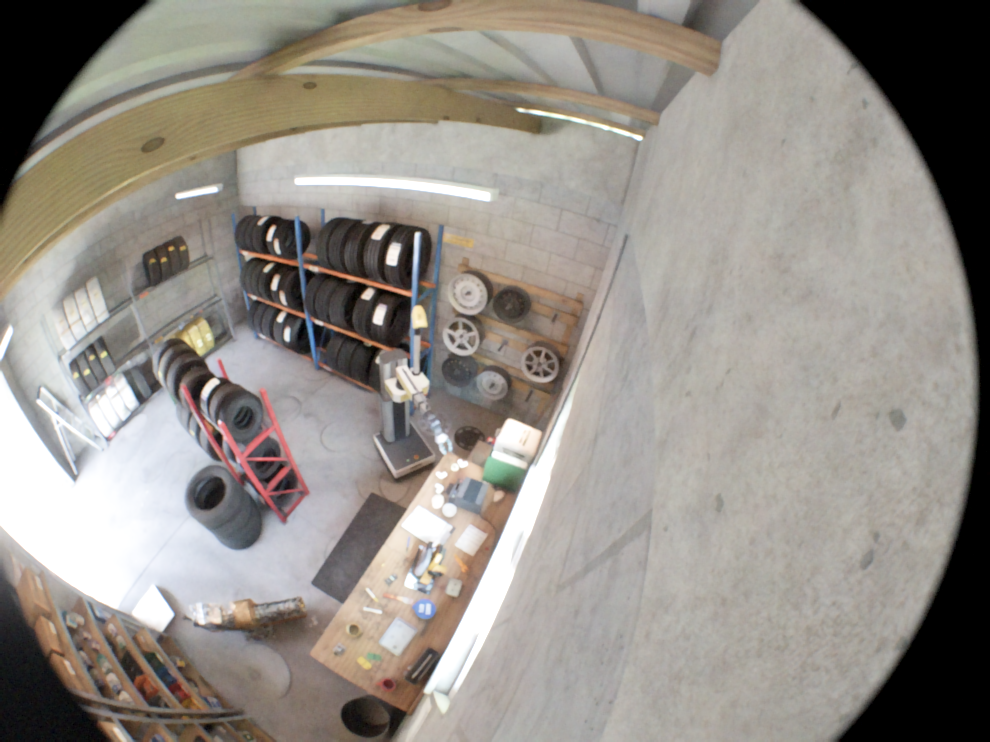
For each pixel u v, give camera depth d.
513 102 1.519
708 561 0.100
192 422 2.647
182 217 3.101
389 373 2.821
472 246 3.129
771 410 0.096
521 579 0.570
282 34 0.260
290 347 4.264
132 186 0.590
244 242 3.507
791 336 0.090
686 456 0.168
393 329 3.876
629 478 0.263
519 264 3.055
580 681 0.136
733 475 0.110
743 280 0.145
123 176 0.222
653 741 0.051
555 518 0.541
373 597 1.672
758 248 0.127
